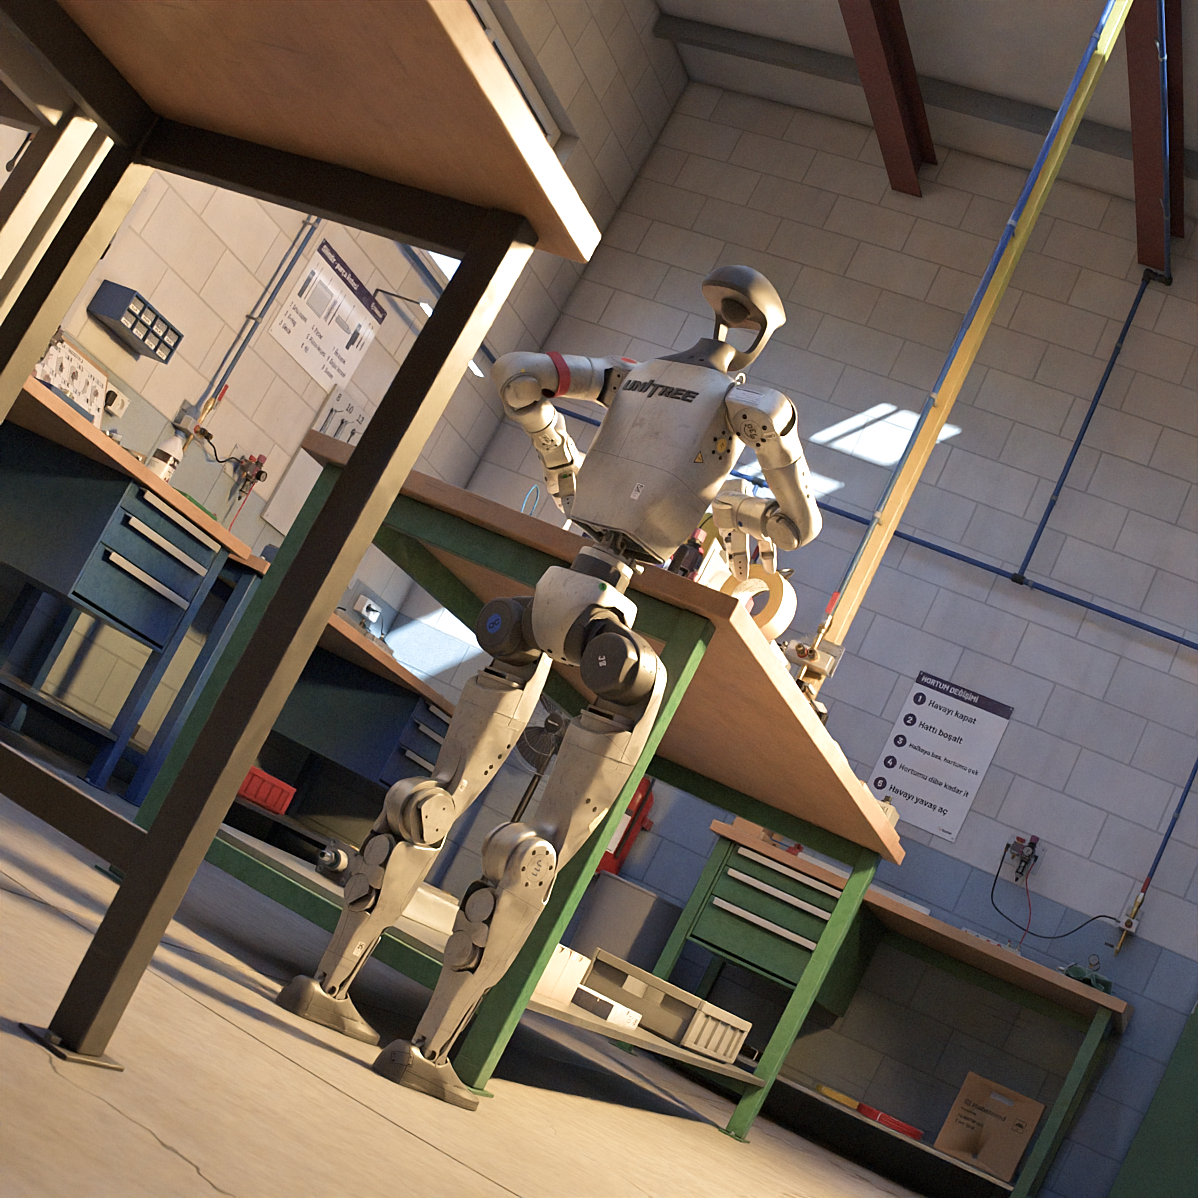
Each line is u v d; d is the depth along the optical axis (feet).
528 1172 6.588
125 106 5.464
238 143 5.451
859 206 24.689
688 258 25.249
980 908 20.513
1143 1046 19.283
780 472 8.093
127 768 20.194
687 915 19.252
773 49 24.067
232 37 4.683
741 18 24.015
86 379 16.980
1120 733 20.758
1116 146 21.803
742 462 23.739
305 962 10.464
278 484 20.913
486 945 7.417
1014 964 17.784
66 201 5.987
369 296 21.188
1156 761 20.487
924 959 20.217
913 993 20.381
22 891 6.874
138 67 5.260
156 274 17.680
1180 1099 17.594
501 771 23.141
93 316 17.071
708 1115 15.017
